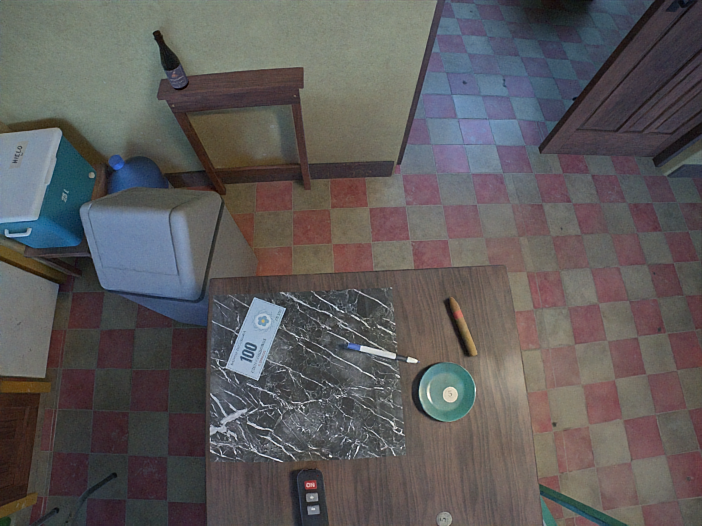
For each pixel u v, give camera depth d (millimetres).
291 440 616
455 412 628
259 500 582
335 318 690
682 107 1618
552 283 1768
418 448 616
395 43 1159
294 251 1804
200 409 1550
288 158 1780
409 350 674
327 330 682
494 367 664
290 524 570
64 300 1698
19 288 1404
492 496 587
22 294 1419
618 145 1925
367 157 1802
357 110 1476
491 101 2154
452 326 689
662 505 1414
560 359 1641
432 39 1206
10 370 1323
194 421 1532
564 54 2339
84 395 1548
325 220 1861
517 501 583
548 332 1685
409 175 1958
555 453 1499
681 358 1639
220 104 1276
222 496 582
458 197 1919
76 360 1601
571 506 1049
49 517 1305
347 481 596
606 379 1608
